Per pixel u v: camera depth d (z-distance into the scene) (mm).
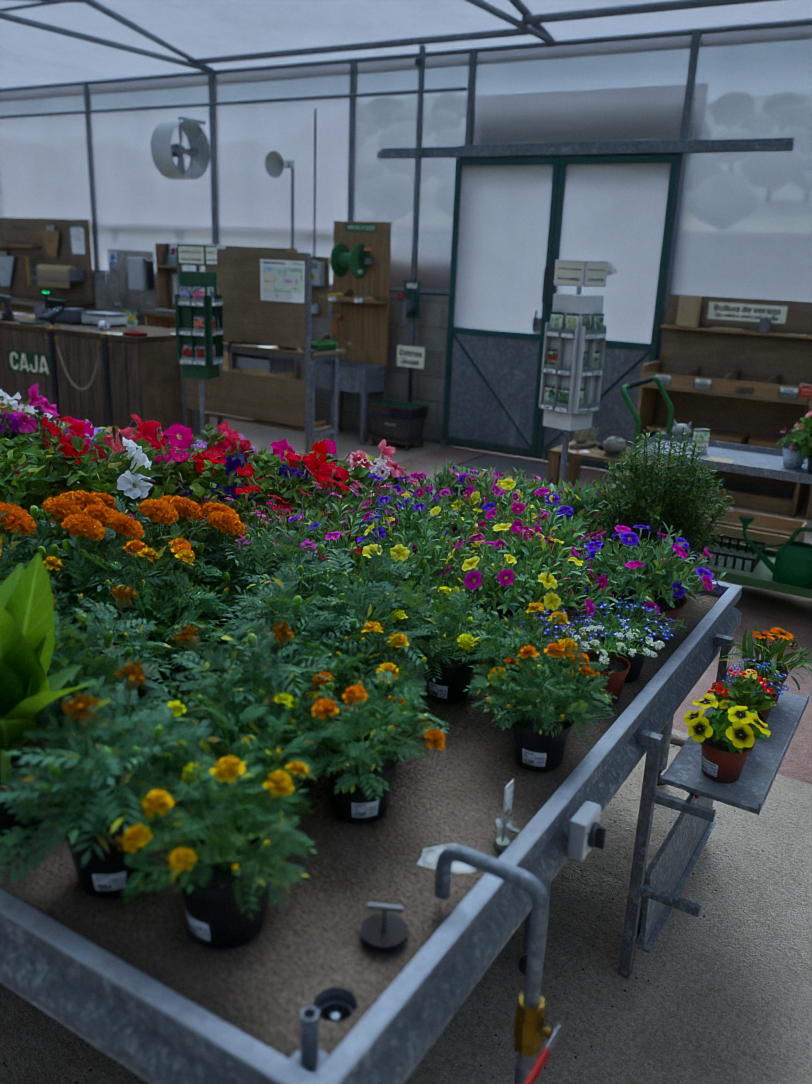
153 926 1274
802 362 5937
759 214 6096
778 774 2888
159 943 1243
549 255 6749
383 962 1226
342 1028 1119
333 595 1896
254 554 2244
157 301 8785
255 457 3309
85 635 1590
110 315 6897
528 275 6890
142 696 1906
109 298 9336
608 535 2505
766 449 4431
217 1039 1057
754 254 6169
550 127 6688
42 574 1345
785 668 2186
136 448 2792
